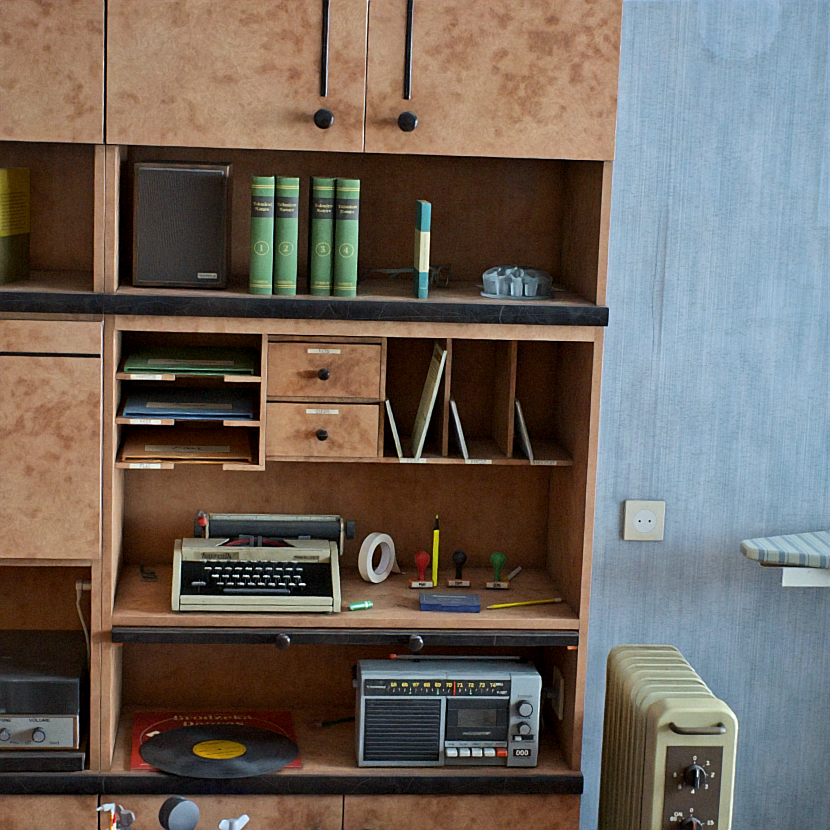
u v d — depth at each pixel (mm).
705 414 3895
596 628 3952
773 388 3899
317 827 3520
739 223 3833
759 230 3839
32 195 3664
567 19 3308
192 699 3869
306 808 3512
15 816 3461
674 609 3961
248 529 3665
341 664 3886
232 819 3307
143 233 3414
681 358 3869
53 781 3442
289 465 3804
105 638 3440
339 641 3464
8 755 3444
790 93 3797
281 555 3580
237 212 3708
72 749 3471
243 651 3862
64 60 3238
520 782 3528
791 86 3795
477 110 3320
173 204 3407
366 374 3532
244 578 3521
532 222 3767
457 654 3906
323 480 3816
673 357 3867
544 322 3384
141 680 3852
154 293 3348
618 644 3962
